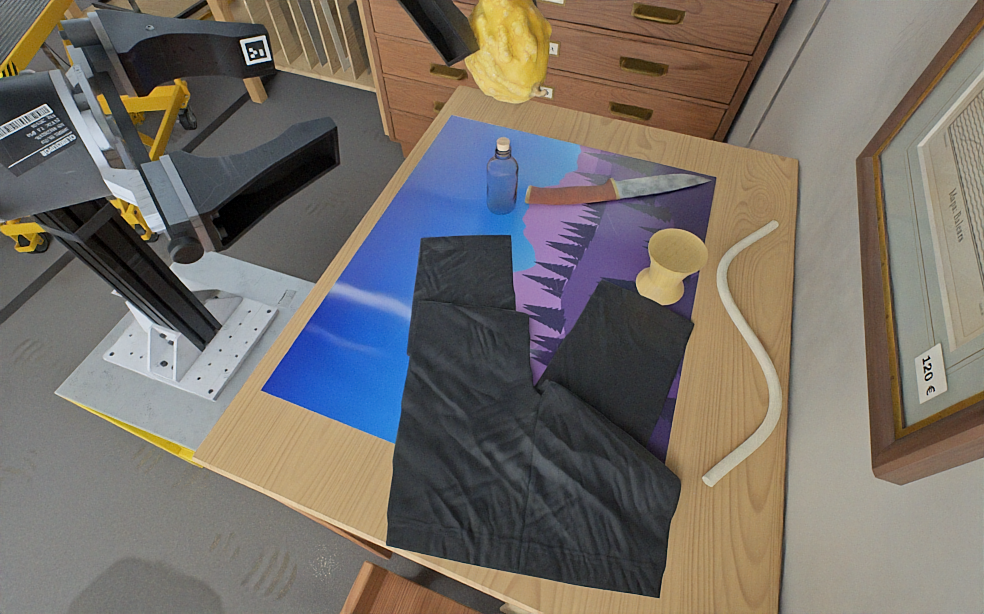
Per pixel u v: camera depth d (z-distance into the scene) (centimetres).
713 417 46.7
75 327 144.8
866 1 63.1
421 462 44.2
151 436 100.9
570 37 123.3
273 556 110.4
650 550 40.1
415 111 161.2
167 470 121.3
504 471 43.6
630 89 128.9
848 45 64.4
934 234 31.1
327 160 26.1
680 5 108.7
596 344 50.9
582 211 61.9
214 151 189.3
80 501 117.3
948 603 24.8
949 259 29.2
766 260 57.5
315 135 23.7
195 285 92.9
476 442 45.0
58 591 106.8
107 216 61.6
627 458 42.5
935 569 26.2
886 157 40.2
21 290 152.5
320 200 173.9
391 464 44.4
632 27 116.0
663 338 51.3
